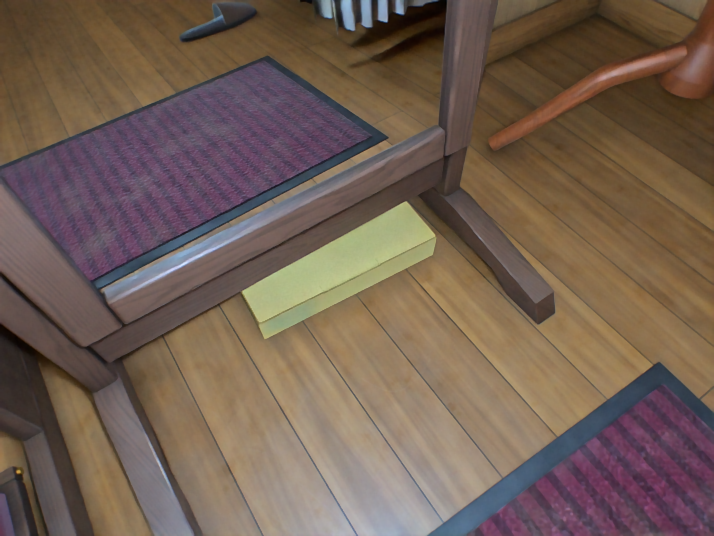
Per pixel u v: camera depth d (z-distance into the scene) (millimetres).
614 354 716
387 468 635
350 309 770
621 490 608
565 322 747
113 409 614
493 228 772
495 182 914
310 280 745
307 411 680
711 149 948
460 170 766
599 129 988
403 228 797
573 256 815
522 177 920
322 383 703
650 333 733
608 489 609
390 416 673
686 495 603
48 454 608
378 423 668
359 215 710
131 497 624
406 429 663
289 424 671
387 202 728
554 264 807
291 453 649
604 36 1172
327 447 652
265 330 725
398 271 804
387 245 778
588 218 860
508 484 618
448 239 842
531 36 1143
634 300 765
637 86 1062
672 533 580
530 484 618
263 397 693
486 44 593
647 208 869
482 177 922
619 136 975
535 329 742
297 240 665
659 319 746
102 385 624
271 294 733
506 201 887
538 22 1122
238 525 603
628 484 612
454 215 792
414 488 621
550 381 695
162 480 583
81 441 665
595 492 607
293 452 650
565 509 598
